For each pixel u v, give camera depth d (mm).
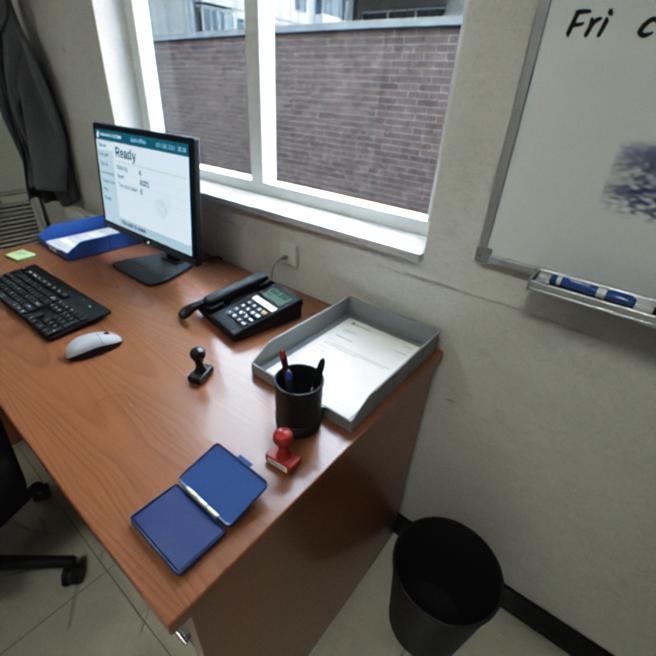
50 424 653
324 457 626
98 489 554
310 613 868
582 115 586
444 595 1145
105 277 1153
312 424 648
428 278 876
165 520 510
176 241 1054
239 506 524
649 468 733
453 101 704
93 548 1213
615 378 712
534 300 751
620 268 631
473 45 650
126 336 892
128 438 638
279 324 961
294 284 1161
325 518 713
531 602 1050
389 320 950
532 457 885
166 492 549
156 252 1341
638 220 593
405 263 899
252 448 634
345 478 719
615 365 704
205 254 1346
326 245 1026
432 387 988
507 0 598
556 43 571
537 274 697
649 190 570
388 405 738
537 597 1037
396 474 1023
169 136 942
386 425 798
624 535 815
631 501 779
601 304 607
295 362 829
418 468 1133
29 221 2228
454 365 922
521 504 954
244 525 521
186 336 905
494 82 653
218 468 570
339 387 766
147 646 1004
